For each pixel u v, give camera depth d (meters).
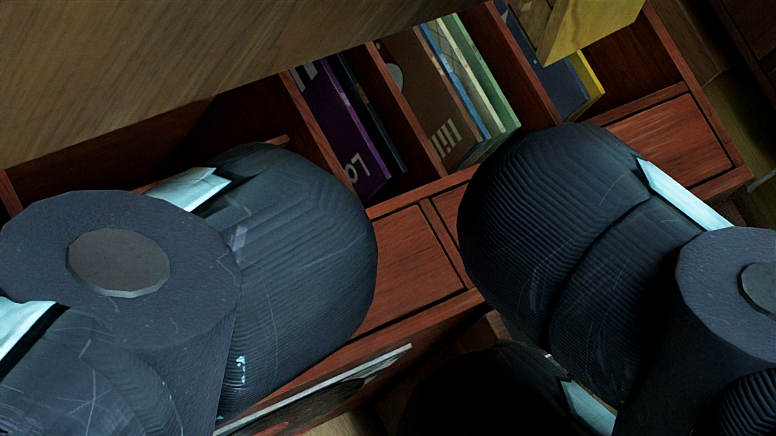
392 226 2.086
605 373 0.175
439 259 2.094
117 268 0.174
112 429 0.161
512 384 0.199
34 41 0.415
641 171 0.183
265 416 1.987
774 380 0.160
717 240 0.174
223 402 0.184
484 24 2.323
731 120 2.552
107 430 0.160
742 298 0.167
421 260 2.083
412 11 0.546
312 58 0.538
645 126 2.298
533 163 0.182
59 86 0.451
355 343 2.003
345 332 0.195
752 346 0.162
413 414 0.202
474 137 2.254
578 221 0.177
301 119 2.100
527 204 0.180
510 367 0.202
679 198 0.180
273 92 2.129
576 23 0.511
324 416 2.282
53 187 2.235
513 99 2.327
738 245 0.174
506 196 0.181
